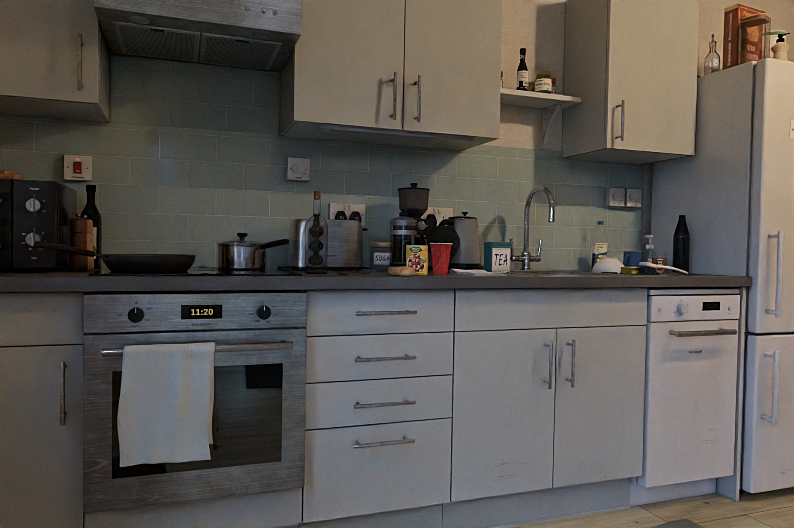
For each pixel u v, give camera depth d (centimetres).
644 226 298.7
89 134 213.7
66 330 162.1
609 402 223.4
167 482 168.0
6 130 205.1
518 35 271.6
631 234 295.1
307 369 184.6
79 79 180.5
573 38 272.7
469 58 228.4
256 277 174.7
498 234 270.2
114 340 162.3
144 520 170.1
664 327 229.5
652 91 258.0
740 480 247.6
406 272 197.0
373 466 192.8
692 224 270.7
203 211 227.4
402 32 219.1
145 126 219.8
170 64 222.0
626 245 294.2
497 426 207.7
